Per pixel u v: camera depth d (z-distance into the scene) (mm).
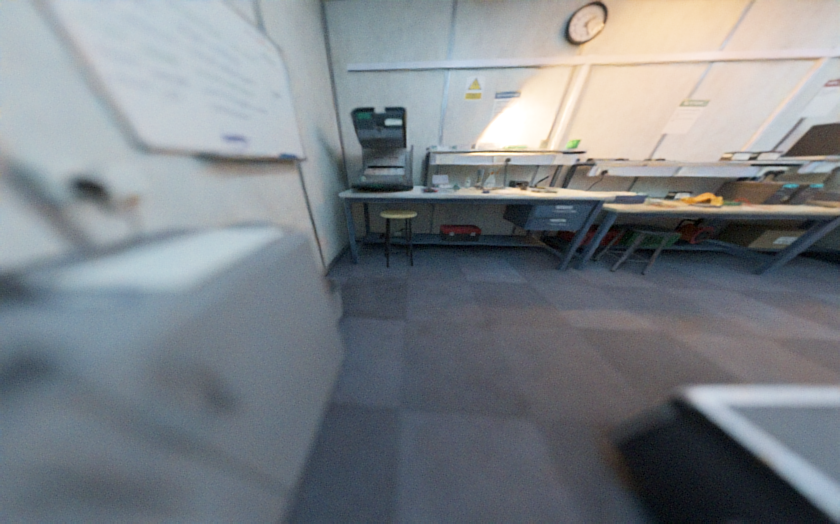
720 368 920
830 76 1472
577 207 1469
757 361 953
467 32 1468
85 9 420
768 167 1597
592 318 1225
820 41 1382
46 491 134
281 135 1058
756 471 359
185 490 259
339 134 1893
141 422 213
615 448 592
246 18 809
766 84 1518
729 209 1413
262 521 409
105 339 205
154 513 227
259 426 389
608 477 596
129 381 202
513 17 1413
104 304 257
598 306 1331
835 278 1672
